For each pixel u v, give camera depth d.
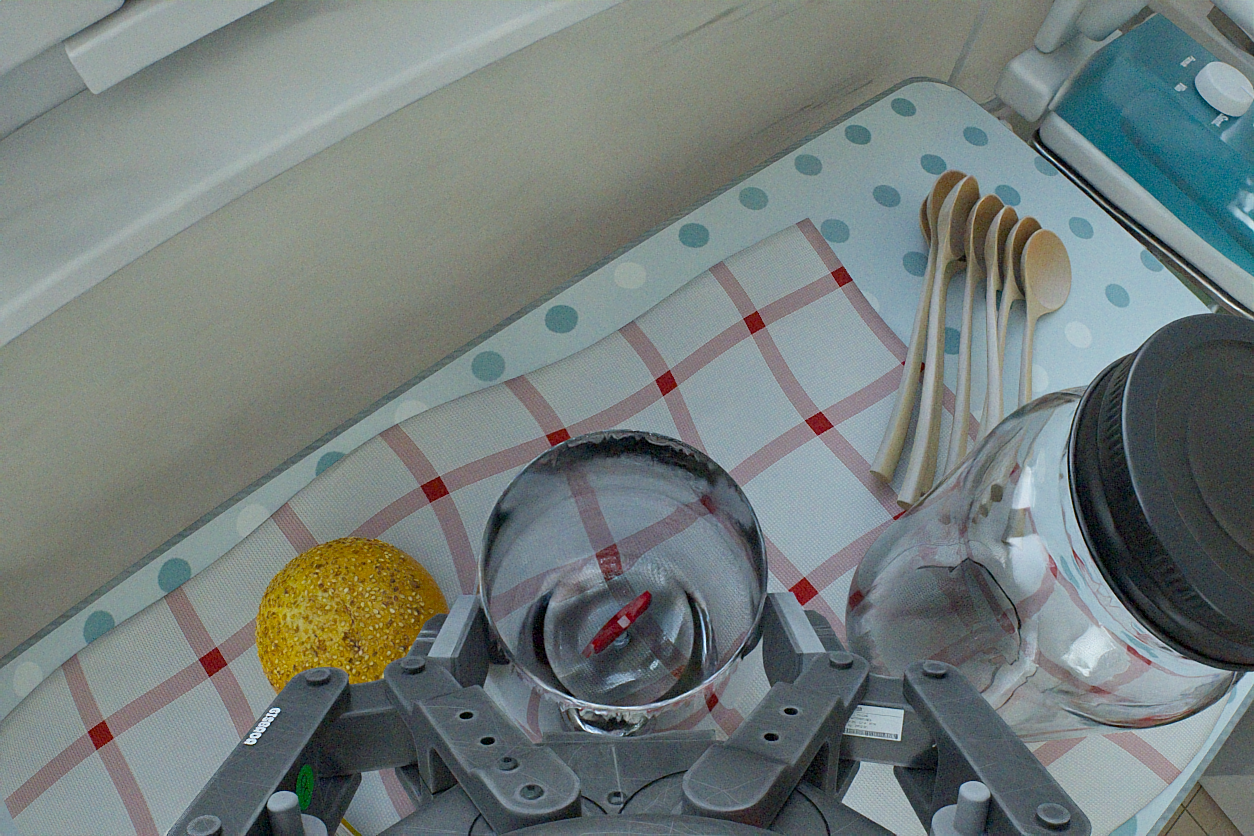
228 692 0.275
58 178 0.214
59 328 0.266
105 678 0.273
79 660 0.275
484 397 0.334
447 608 0.281
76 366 0.285
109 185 0.213
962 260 0.373
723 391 0.340
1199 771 0.274
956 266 0.370
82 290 0.209
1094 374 0.352
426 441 0.324
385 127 0.308
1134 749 0.276
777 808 0.107
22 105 0.222
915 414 0.338
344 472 0.316
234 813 0.103
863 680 0.147
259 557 0.299
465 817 0.107
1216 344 0.144
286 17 0.248
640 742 0.129
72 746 0.260
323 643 0.252
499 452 0.323
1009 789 0.109
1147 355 0.141
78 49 0.194
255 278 0.322
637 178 0.466
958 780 0.121
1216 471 0.131
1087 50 0.424
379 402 0.334
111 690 0.271
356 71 0.235
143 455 0.353
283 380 0.387
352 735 0.142
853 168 0.402
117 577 0.294
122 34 0.200
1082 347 0.359
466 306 0.451
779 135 0.543
